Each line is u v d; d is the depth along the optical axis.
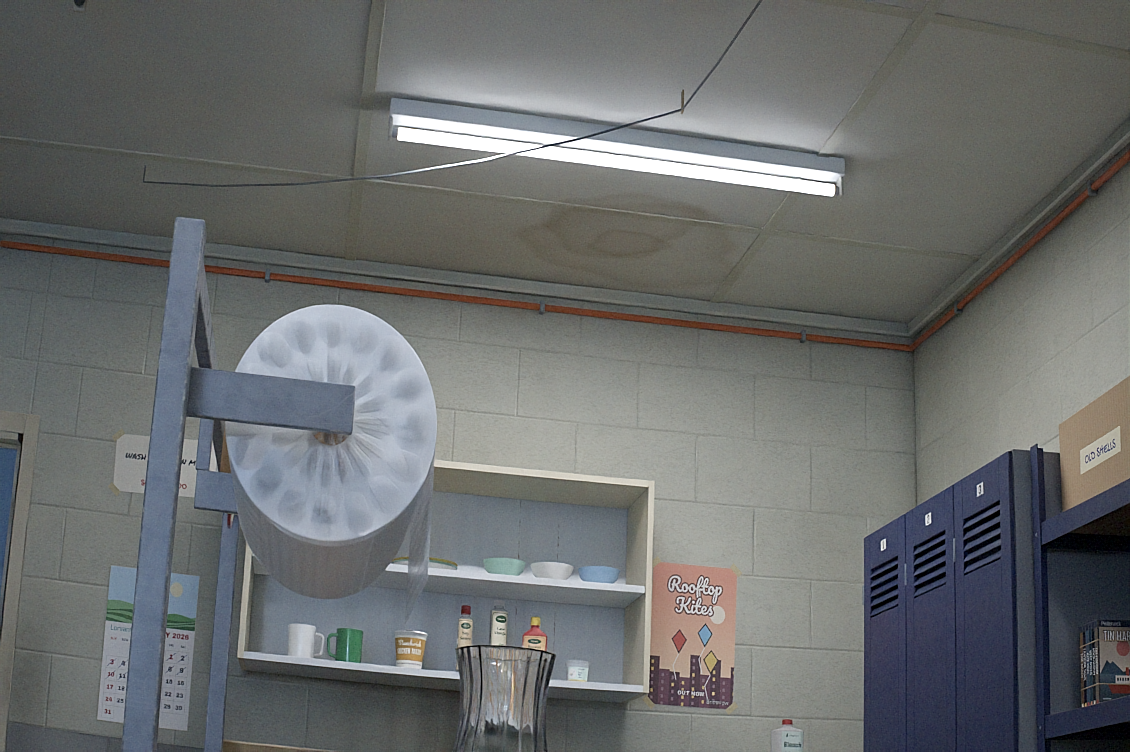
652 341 4.903
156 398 1.260
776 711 4.606
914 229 4.353
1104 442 3.014
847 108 3.707
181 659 4.321
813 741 4.597
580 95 3.720
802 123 3.793
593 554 4.639
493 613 4.331
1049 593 3.197
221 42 3.550
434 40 3.507
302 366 1.378
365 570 1.527
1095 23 3.262
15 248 4.587
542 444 4.732
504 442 4.712
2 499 4.432
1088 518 2.973
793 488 4.839
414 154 4.065
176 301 1.288
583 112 3.801
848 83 3.592
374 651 4.426
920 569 3.722
